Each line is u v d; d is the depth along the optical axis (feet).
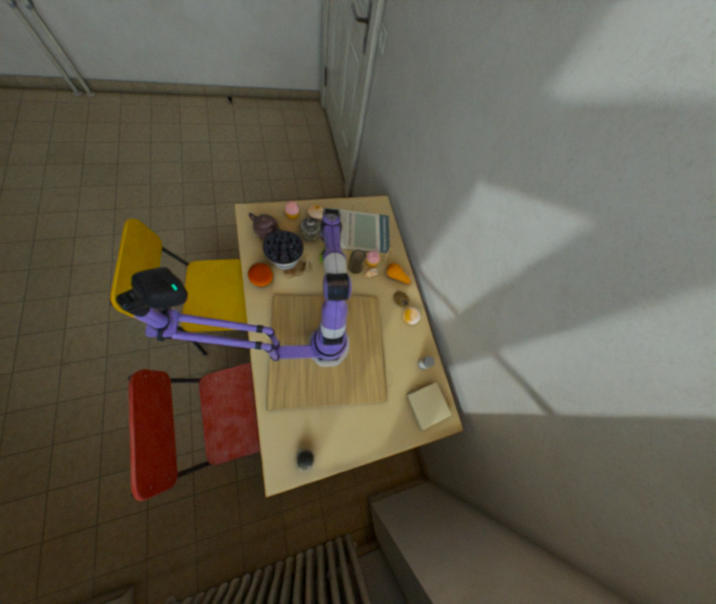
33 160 5.996
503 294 2.531
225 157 7.044
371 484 5.092
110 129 6.658
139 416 2.659
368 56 4.401
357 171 6.283
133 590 3.995
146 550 4.178
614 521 1.879
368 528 4.841
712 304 1.273
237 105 7.759
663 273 1.422
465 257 2.983
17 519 4.021
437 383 3.501
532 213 2.104
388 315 3.701
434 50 2.920
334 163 7.716
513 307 2.440
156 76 7.026
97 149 6.399
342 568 3.441
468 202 2.791
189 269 4.350
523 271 2.272
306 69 7.695
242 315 4.261
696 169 1.253
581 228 1.777
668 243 1.385
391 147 4.333
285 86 7.962
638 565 1.775
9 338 4.776
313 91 8.244
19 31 5.776
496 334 2.708
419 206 3.776
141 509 4.332
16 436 4.342
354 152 5.972
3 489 4.102
